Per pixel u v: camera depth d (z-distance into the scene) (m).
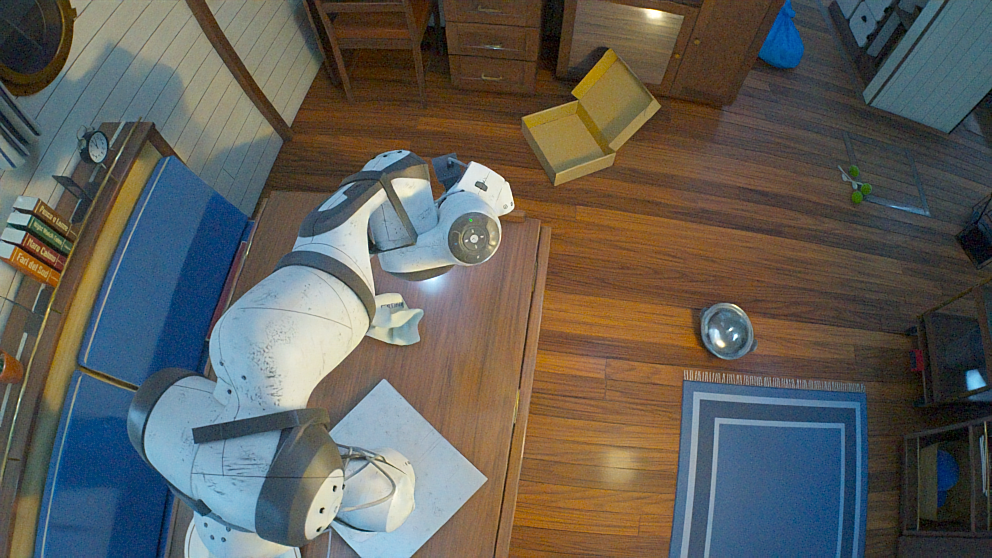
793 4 2.895
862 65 2.561
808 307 1.910
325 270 0.434
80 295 1.003
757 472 1.619
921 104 2.310
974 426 1.192
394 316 1.043
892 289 1.940
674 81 2.222
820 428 1.677
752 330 1.786
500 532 0.953
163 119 1.503
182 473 0.316
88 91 1.123
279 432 0.342
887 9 2.183
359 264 0.477
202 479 0.313
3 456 0.760
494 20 1.914
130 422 0.331
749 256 2.015
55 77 0.974
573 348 1.851
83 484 0.902
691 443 1.680
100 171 1.117
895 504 1.513
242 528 0.339
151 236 1.183
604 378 1.806
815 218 2.104
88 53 1.081
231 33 1.782
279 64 2.169
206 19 1.557
